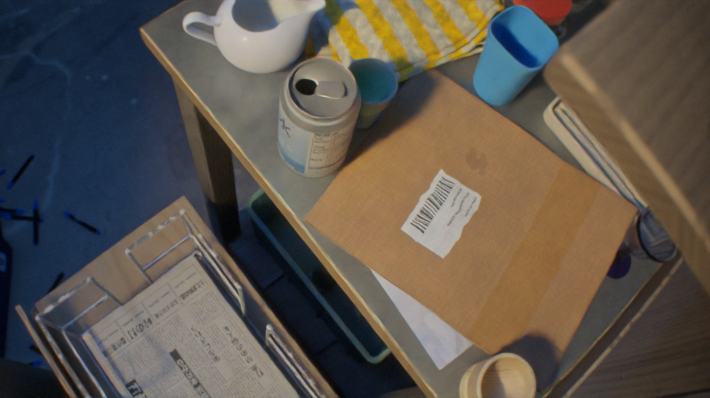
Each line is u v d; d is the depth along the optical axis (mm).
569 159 592
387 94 552
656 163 159
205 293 884
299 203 578
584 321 542
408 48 603
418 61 603
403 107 599
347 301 1240
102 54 1571
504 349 529
